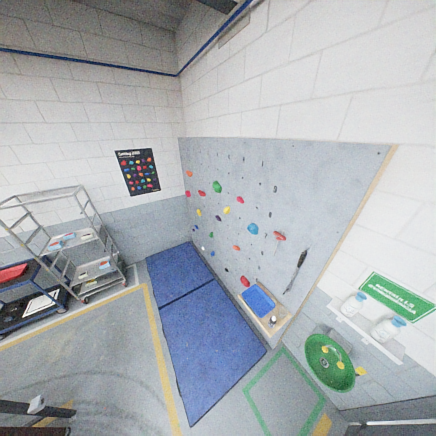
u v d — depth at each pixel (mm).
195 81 1611
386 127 557
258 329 1777
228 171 1315
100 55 1431
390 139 558
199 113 1743
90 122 1622
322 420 1181
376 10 484
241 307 2034
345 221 646
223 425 1171
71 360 1523
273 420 1190
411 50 453
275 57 824
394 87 510
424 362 655
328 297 1008
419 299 613
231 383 1325
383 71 517
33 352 1569
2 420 1152
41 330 1763
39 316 1754
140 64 1625
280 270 1119
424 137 488
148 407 1254
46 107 1391
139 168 2121
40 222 1757
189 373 1381
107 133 1749
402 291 656
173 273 2452
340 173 608
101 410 1229
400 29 457
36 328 1781
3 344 1621
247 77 1027
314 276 872
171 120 2069
